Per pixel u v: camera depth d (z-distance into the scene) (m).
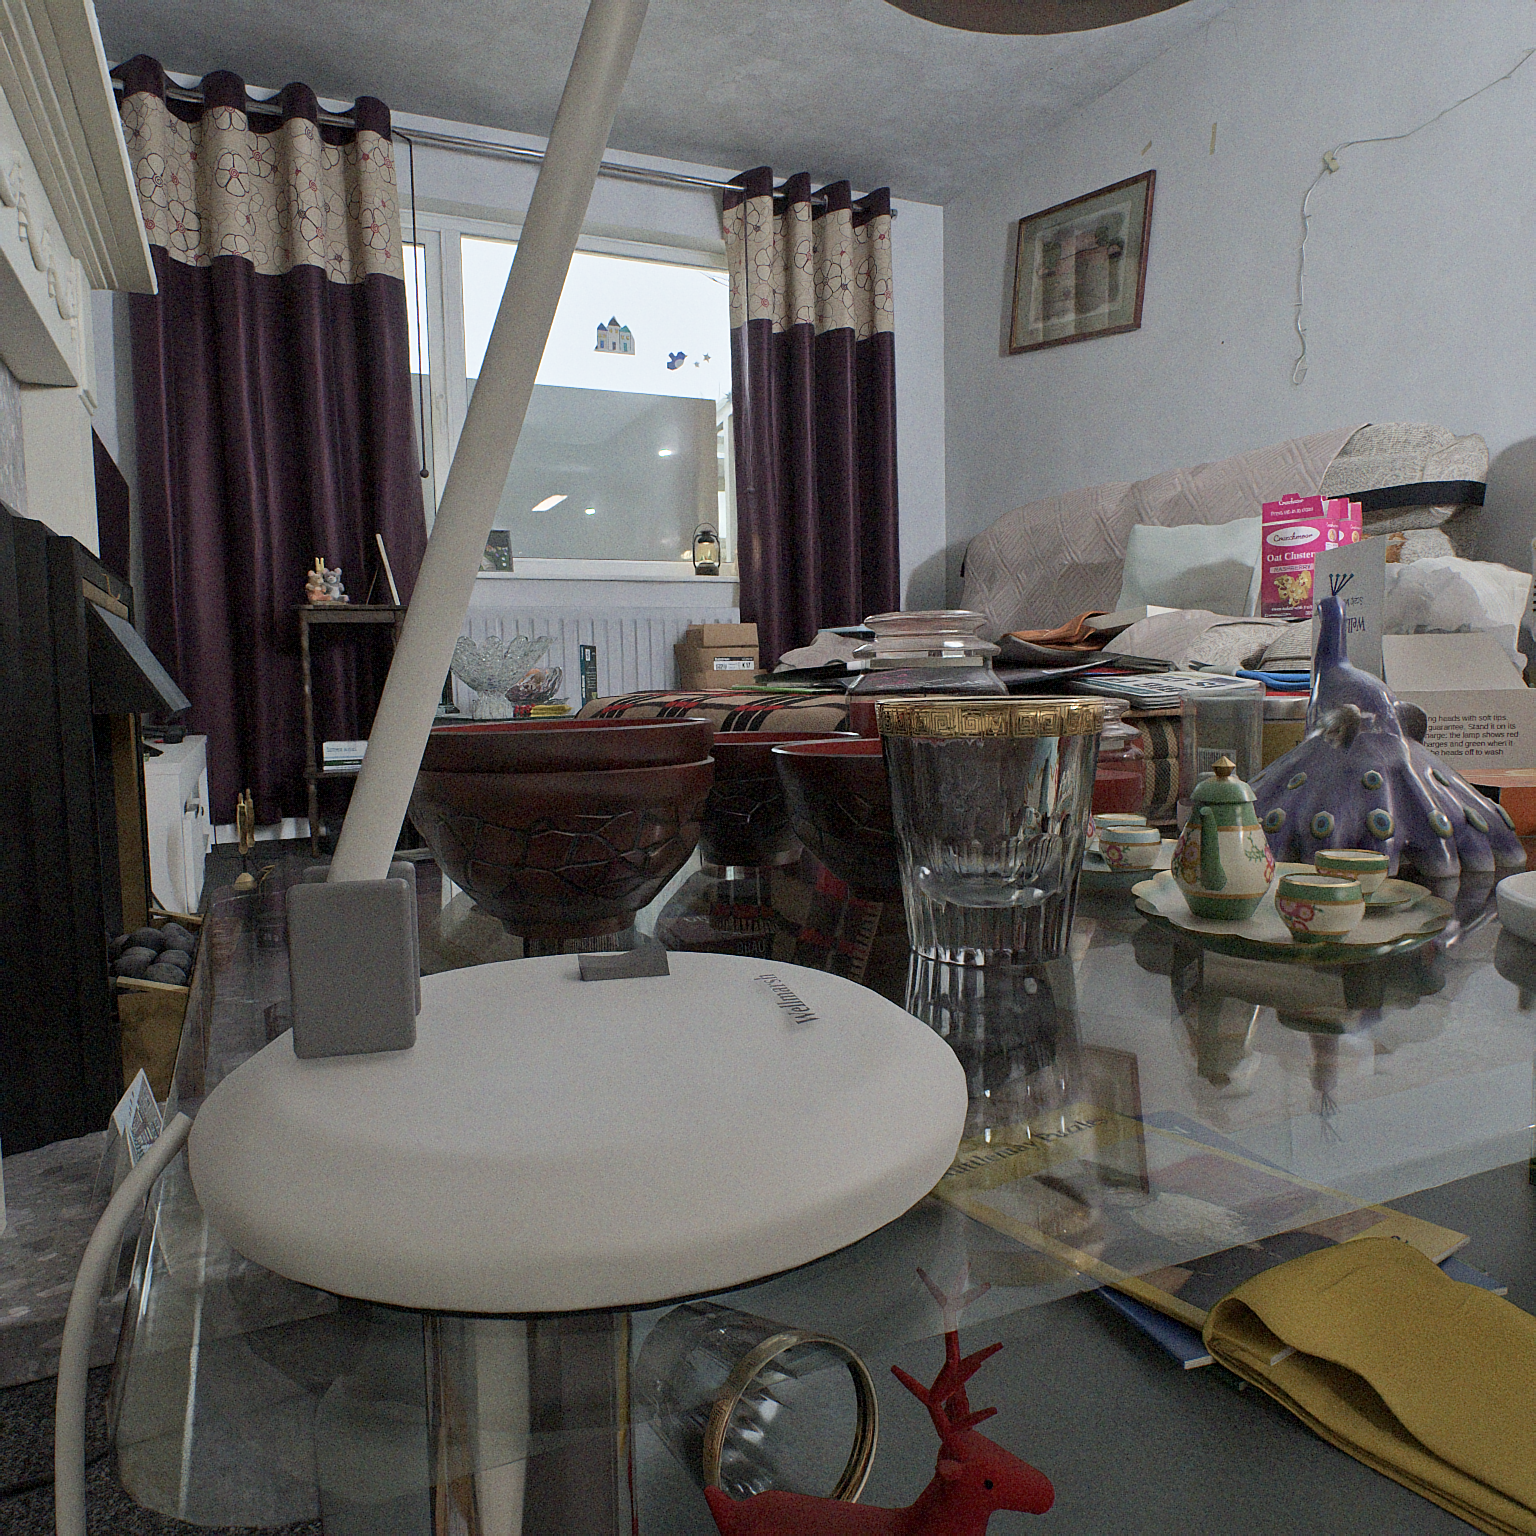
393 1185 0.185
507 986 0.287
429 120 3.795
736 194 4.159
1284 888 0.399
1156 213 3.557
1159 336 3.571
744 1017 0.256
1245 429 3.285
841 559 4.350
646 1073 0.221
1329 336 3.019
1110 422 3.791
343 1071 0.228
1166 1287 0.606
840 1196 0.192
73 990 1.135
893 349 4.355
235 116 3.408
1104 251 3.754
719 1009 0.262
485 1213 0.179
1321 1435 0.513
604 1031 0.246
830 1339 0.470
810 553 4.247
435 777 0.421
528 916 0.438
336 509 3.587
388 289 3.627
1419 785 0.556
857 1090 0.214
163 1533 0.674
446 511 0.237
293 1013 0.228
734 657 3.990
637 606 4.193
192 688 3.549
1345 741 0.577
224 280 3.436
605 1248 0.176
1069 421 3.977
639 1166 0.186
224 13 3.188
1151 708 1.163
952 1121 0.223
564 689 3.998
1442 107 2.709
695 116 3.828
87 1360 0.221
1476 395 2.670
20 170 1.353
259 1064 0.236
